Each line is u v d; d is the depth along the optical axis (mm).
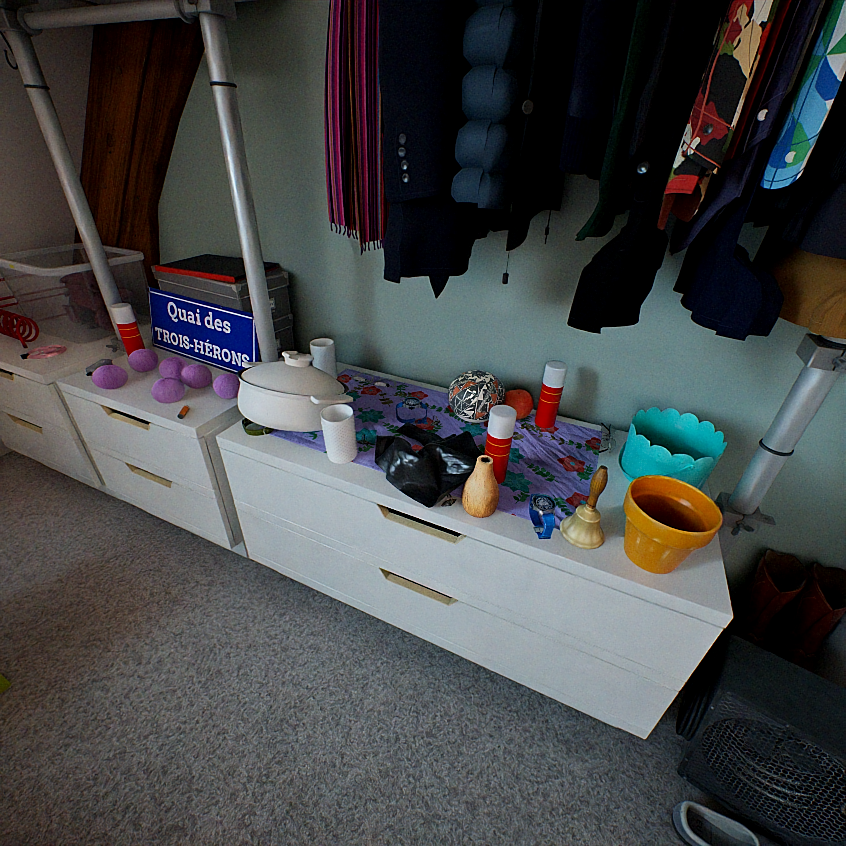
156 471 1244
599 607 780
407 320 1290
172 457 1166
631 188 541
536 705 1068
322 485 948
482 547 831
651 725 877
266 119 1171
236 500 1135
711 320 594
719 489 1143
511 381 1244
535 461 993
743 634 1160
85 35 1208
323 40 1019
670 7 426
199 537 1479
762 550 1174
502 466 890
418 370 1360
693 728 891
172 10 820
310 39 1030
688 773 937
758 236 863
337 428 893
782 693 815
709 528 695
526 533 802
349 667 1128
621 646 804
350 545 1015
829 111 439
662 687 811
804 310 560
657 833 873
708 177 509
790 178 441
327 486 945
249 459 1017
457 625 991
